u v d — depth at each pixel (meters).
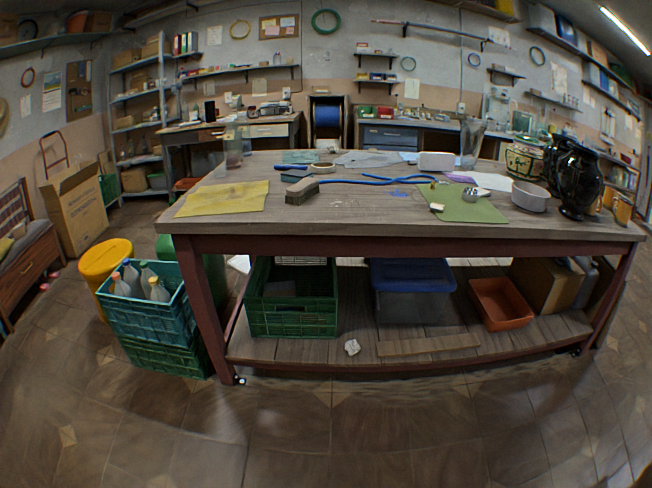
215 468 0.784
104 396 0.948
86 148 2.451
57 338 1.168
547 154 0.901
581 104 2.471
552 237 0.723
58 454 0.530
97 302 1.240
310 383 1.171
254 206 0.816
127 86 2.655
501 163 1.358
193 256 0.832
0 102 0.815
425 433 0.929
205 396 1.073
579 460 0.554
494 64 2.349
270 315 1.091
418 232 0.734
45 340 1.119
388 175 1.064
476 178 1.069
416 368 1.062
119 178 3.064
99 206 2.257
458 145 2.957
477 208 0.810
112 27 2.189
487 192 0.908
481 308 1.181
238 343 1.104
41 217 1.834
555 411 0.857
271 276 1.495
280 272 1.517
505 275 1.461
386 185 0.967
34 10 0.656
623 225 0.737
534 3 1.906
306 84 2.736
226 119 1.062
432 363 1.027
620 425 0.561
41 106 1.517
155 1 1.974
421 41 2.447
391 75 2.627
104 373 1.065
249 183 0.989
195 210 0.798
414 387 1.131
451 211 0.786
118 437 0.786
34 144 1.570
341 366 1.037
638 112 2.155
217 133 2.377
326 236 0.802
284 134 2.416
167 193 2.931
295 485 0.759
